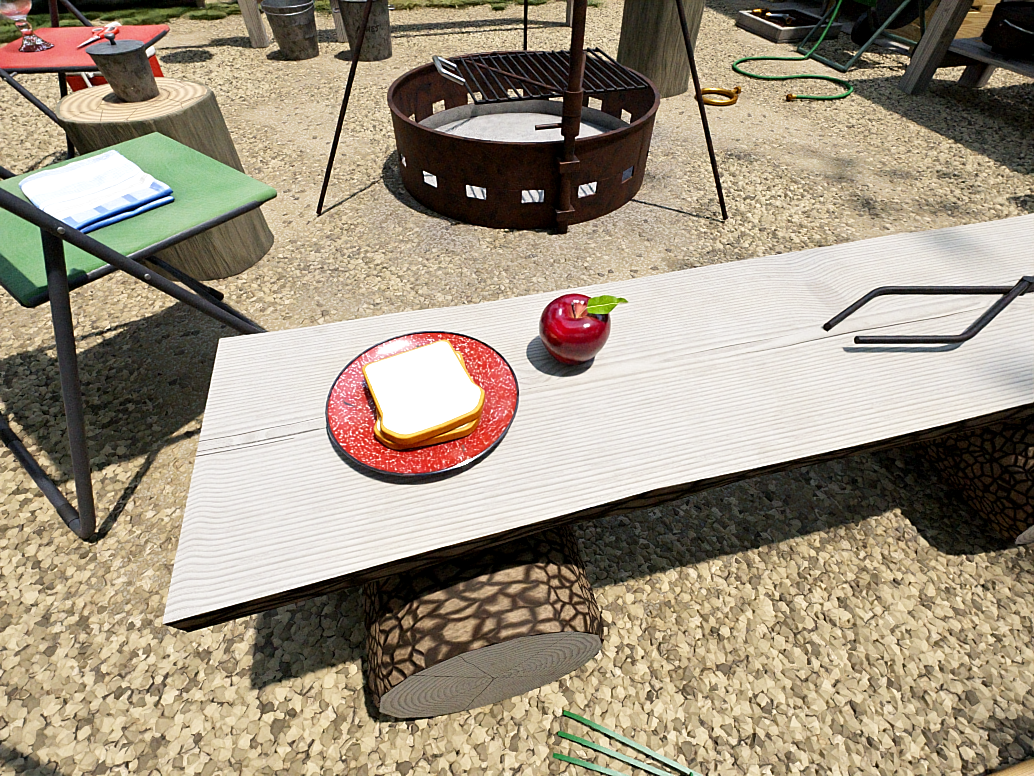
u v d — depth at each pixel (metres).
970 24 2.917
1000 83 2.590
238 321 0.889
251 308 1.353
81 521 0.855
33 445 1.054
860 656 0.783
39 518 0.937
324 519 0.451
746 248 1.556
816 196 1.782
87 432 1.077
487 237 1.594
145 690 0.752
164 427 1.080
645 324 0.632
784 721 0.725
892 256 0.735
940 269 0.713
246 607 0.415
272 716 0.728
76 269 0.719
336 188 1.812
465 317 0.641
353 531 0.443
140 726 0.721
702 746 0.706
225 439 0.511
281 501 0.463
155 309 1.350
